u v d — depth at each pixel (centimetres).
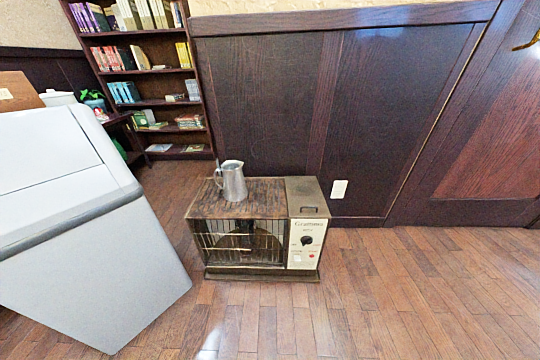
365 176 90.9
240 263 87.0
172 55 164.1
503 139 78.5
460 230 108.2
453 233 106.6
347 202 101.5
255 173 92.7
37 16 120.5
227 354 66.2
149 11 130.5
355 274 88.7
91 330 56.2
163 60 166.7
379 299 79.3
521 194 95.0
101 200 45.6
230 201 72.5
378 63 63.3
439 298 78.7
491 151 81.9
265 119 76.4
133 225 53.9
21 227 37.0
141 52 155.1
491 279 84.5
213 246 95.6
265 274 90.0
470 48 59.6
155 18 132.8
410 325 71.3
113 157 48.8
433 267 90.2
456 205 99.9
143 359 65.9
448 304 76.7
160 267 67.2
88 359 66.4
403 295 80.2
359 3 55.2
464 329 69.6
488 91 67.2
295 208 67.6
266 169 91.0
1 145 38.6
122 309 61.7
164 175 174.6
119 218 50.3
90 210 44.5
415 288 82.4
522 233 104.9
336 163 87.2
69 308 49.2
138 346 69.0
